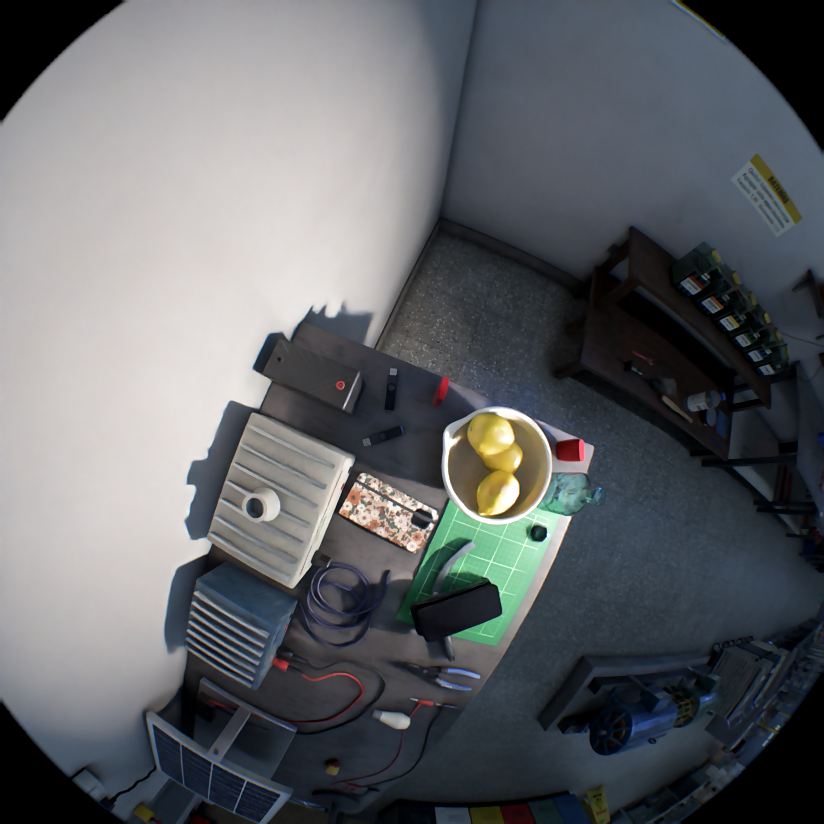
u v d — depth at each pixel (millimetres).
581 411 1416
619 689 931
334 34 169
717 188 457
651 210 771
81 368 159
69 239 100
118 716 166
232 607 373
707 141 331
